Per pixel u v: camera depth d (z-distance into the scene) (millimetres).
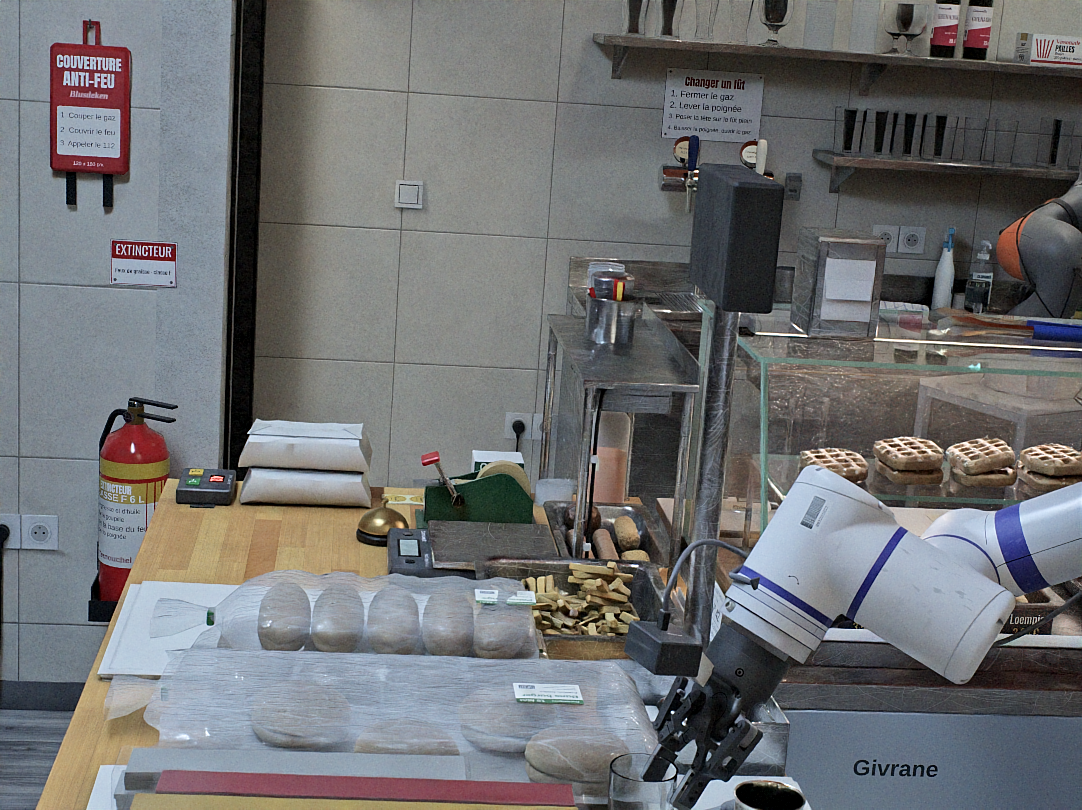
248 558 2647
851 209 5403
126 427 3956
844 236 2554
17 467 4074
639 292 5159
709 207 2105
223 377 4166
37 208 3940
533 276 5351
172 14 3871
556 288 5367
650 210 5339
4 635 4165
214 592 2455
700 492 2162
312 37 5117
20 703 4203
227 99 3926
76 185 3937
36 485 4088
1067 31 5341
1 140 3897
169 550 2657
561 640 2252
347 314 5320
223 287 4032
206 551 2665
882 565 1609
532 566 2533
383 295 5317
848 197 5393
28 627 4167
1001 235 4539
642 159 5300
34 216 3944
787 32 5255
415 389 5396
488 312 5363
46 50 3862
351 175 5223
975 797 2384
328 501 2918
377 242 5278
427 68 5172
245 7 5007
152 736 2011
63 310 3999
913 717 2346
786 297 5322
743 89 5276
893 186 5399
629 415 3061
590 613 2450
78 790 1867
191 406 4082
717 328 2114
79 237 3965
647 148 5294
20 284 3976
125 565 3972
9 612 4153
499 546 2629
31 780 3853
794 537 1633
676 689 1710
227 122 3938
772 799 1768
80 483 4098
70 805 1833
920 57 5066
